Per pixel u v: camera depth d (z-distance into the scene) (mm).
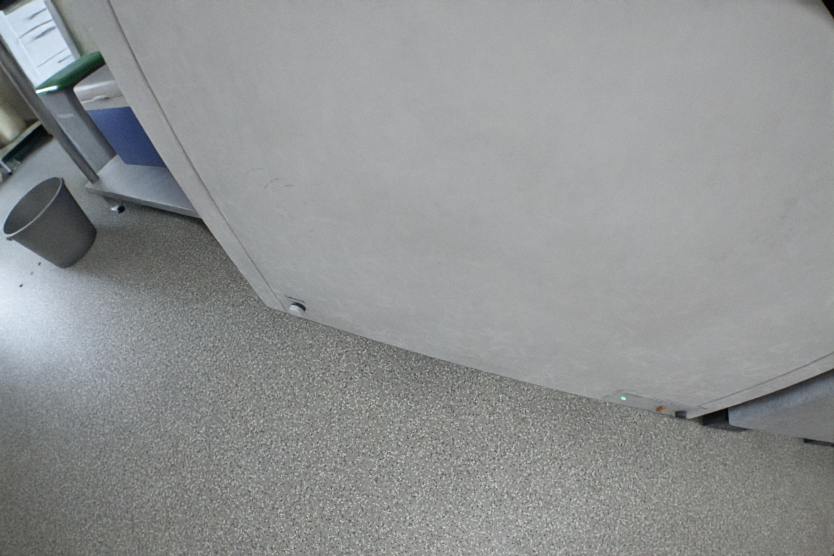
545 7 146
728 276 255
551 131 213
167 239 932
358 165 298
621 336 407
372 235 388
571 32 153
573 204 261
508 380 712
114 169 899
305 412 667
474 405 682
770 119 136
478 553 519
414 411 675
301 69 224
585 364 512
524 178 256
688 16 117
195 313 790
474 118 225
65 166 1240
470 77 198
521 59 177
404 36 185
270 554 504
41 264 878
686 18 119
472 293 431
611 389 573
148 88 270
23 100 1247
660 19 126
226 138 310
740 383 409
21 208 742
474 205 299
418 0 163
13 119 1185
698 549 475
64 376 663
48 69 1253
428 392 698
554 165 236
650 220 243
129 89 272
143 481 552
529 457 620
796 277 216
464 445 636
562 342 471
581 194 249
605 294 345
